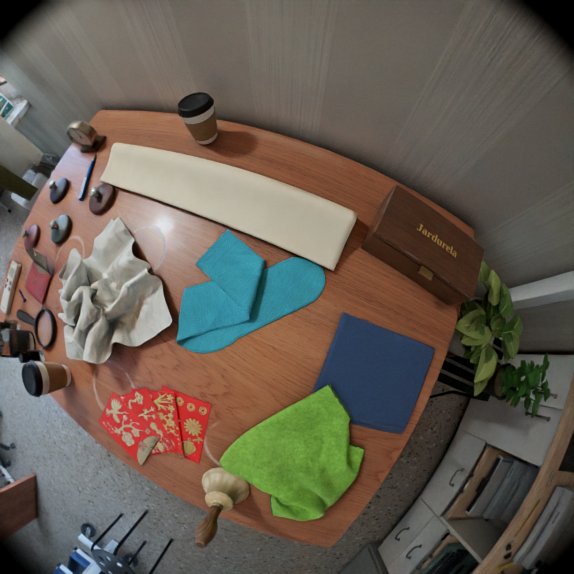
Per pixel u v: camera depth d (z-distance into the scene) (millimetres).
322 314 380
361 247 391
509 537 334
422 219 330
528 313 539
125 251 358
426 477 1055
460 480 772
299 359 371
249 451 326
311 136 424
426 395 360
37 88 358
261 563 956
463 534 548
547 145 155
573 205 186
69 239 402
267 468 312
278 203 377
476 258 322
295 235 386
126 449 339
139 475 1056
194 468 341
